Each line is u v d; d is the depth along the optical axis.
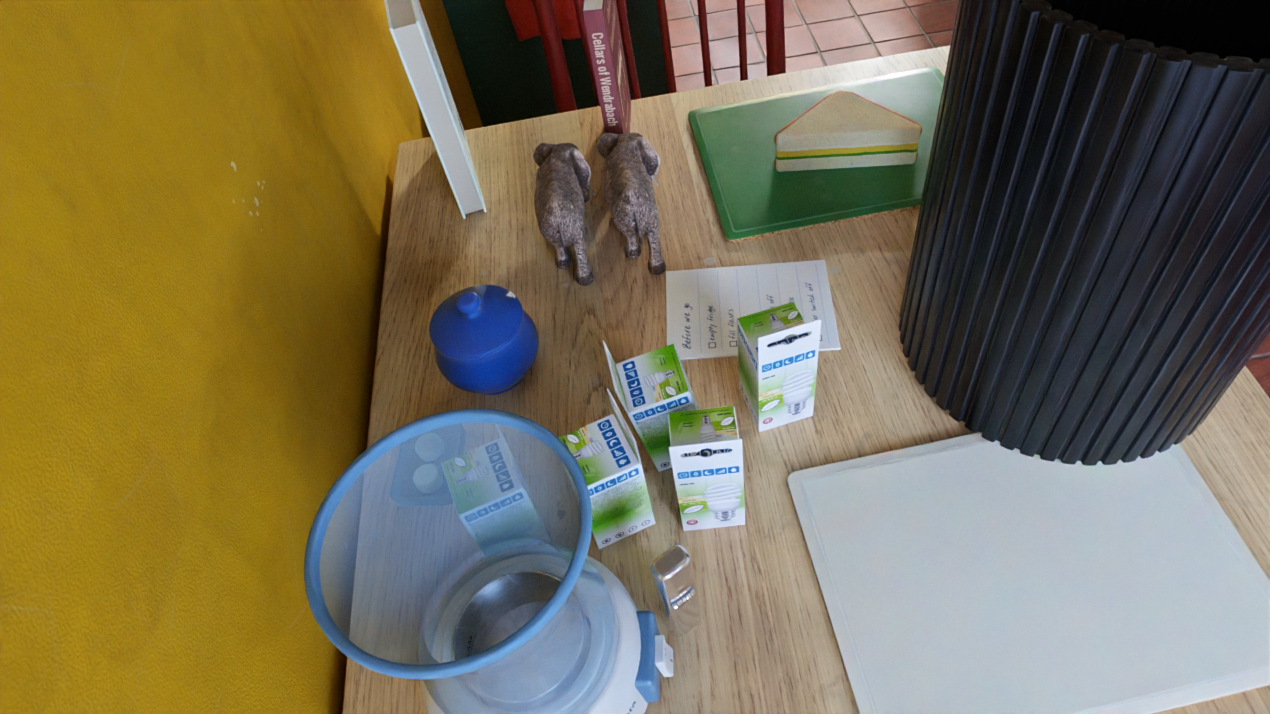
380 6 1.018
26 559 0.319
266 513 0.520
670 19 2.467
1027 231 0.464
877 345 0.677
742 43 1.331
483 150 0.905
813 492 0.593
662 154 0.864
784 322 0.587
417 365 0.721
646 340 0.709
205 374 0.477
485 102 1.624
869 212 0.766
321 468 0.615
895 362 0.664
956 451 0.600
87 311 0.382
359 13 0.920
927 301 0.587
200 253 0.494
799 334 0.579
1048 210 0.440
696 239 0.778
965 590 0.536
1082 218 0.429
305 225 0.665
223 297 0.513
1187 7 0.536
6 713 0.295
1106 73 0.373
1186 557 0.531
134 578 0.382
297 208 0.654
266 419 0.542
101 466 0.373
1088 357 0.499
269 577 0.509
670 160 0.856
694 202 0.811
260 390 0.541
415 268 0.799
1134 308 0.456
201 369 0.473
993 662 0.506
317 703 0.540
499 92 1.610
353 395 0.706
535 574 0.503
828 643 0.532
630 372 0.575
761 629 0.543
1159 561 0.532
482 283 0.775
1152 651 0.498
